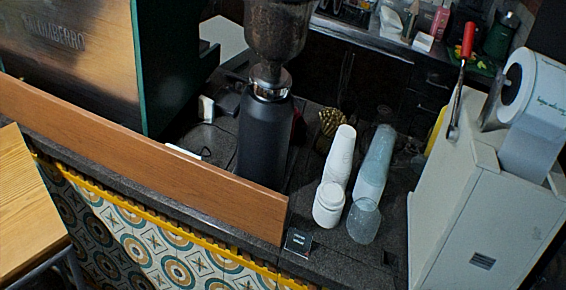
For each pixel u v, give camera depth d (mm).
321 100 2566
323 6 2342
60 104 996
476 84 2803
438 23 2310
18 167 909
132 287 1472
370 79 2369
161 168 973
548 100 620
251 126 913
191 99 1388
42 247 762
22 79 1131
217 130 1280
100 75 992
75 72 1022
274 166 982
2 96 1089
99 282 1574
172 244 1205
